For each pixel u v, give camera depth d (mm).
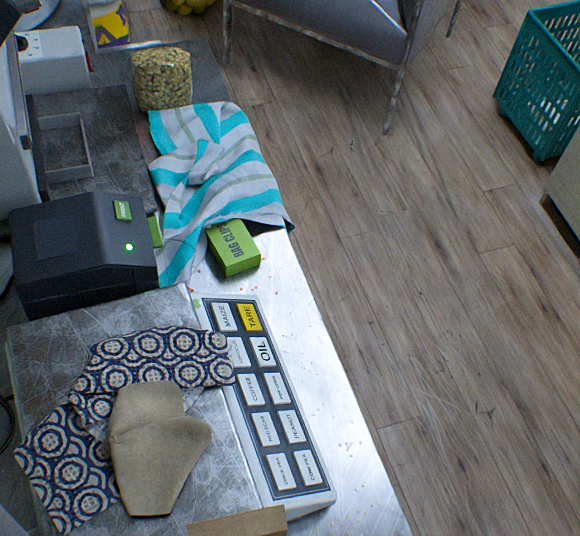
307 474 896
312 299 1111
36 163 1136
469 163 2511
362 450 984
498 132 2608
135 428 829
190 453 824
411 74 2742
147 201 1163
